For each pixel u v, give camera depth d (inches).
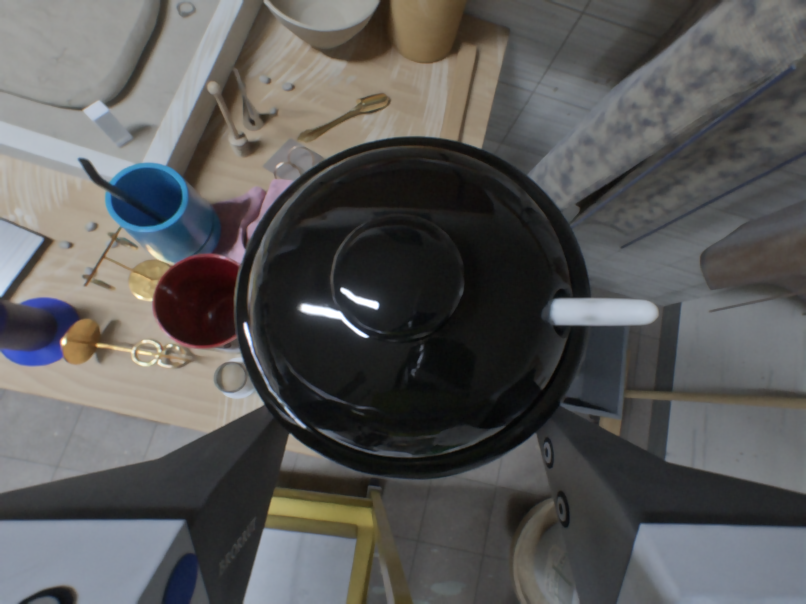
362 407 3.41
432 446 3.52
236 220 18.84
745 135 22.06
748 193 32.05
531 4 21.76
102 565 2.42
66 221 17.92
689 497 2.99
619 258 47.74
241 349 4.16
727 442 43.87
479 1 22.24
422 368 3.35
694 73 16.43
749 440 41.66
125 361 17.20
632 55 23.23
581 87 26.07
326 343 3.43
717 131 22.04
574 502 3.75
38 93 17.16
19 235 17.17
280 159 19.69
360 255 2.94
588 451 3.66
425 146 3.98
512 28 23.30
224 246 18.52
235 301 4.23
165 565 2.48
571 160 23.69
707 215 35.94
